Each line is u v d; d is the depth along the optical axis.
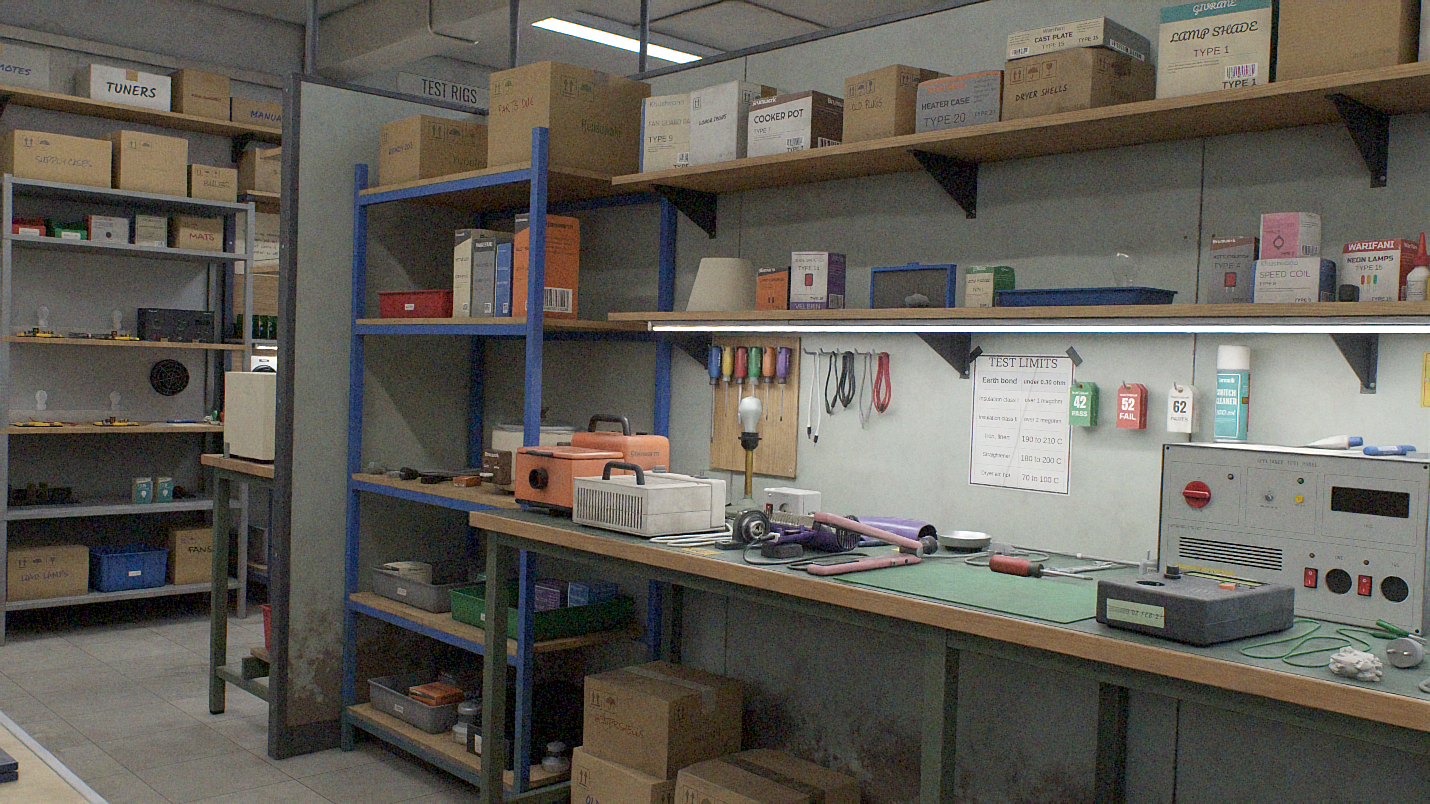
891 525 2.628
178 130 5.677
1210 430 2.243
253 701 4.215
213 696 4.040
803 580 2.095
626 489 2.535
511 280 3.139
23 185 4.885
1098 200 2.407
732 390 3.139
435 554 3.950
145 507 5.214
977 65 2.613
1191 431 2.236
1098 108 2.124
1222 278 2.053
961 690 2.637
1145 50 2.292
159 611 5.607
